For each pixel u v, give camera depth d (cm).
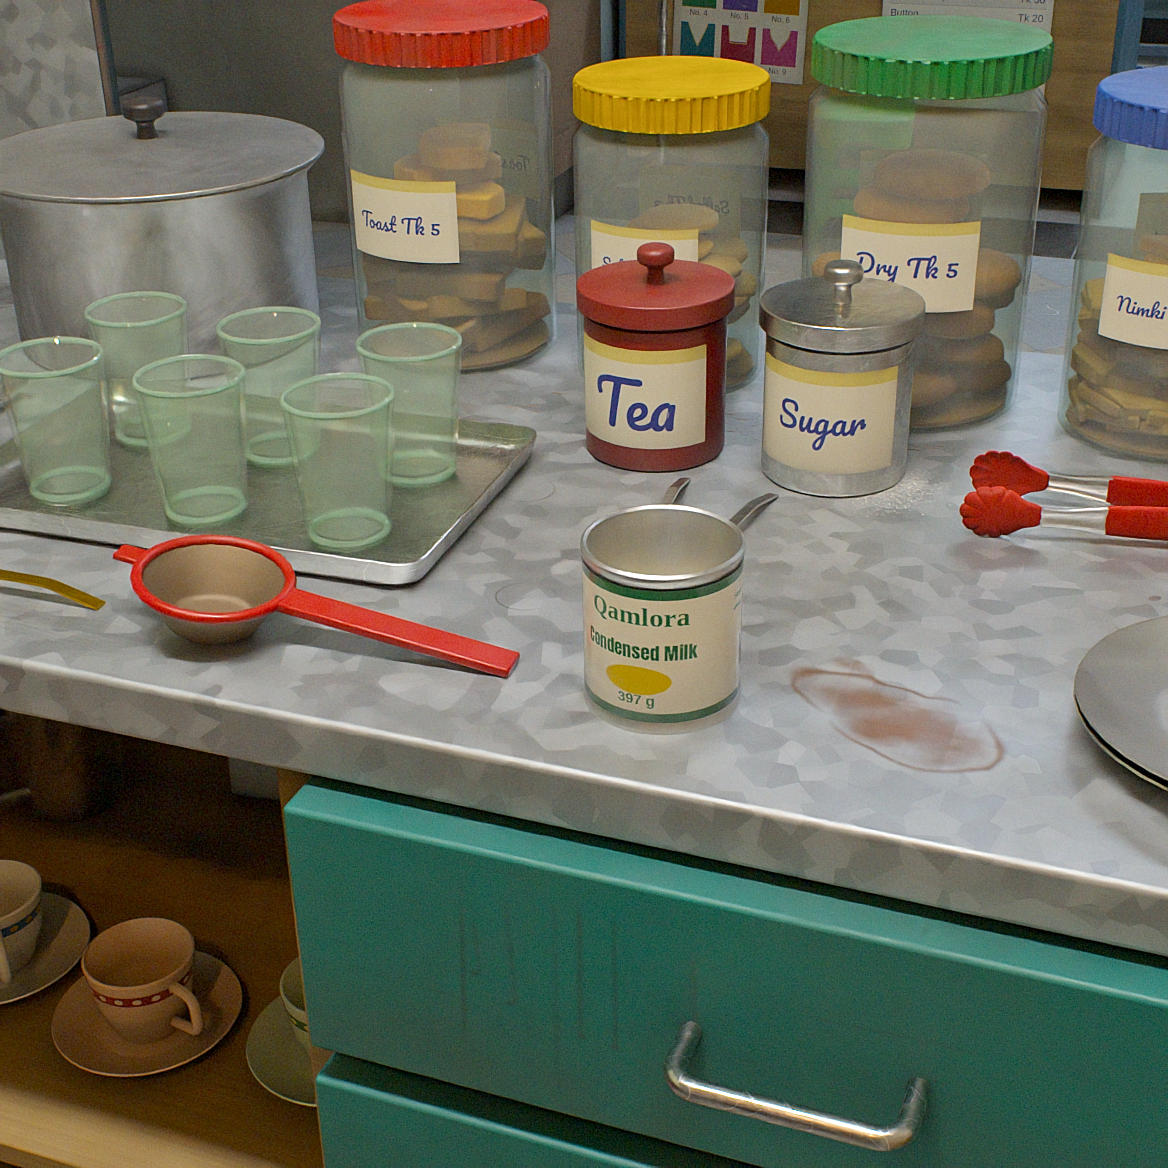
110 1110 109.6
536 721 78.0
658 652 74.9
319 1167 105.1
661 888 73.3
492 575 90.6
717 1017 75.1
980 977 69.1
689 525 79.3
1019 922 69.5
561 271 414.4
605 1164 81.8
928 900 70.6
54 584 88.5
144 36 450.1
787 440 97.8
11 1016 117.5
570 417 109.4
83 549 94.1
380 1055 84.1
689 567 80.3
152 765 144.1
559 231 443.7
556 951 76.8
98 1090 111.2
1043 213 449.6
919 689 79.8
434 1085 86.0
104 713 83.0
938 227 99.6
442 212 110.7
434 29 106.2
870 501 97.7
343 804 79.1
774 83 458.5
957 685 80.0
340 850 78.9
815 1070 74.5
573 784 74.6
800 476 98.1
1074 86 432.1
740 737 76.5
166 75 452.9
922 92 96.4
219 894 128.7
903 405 97.2
